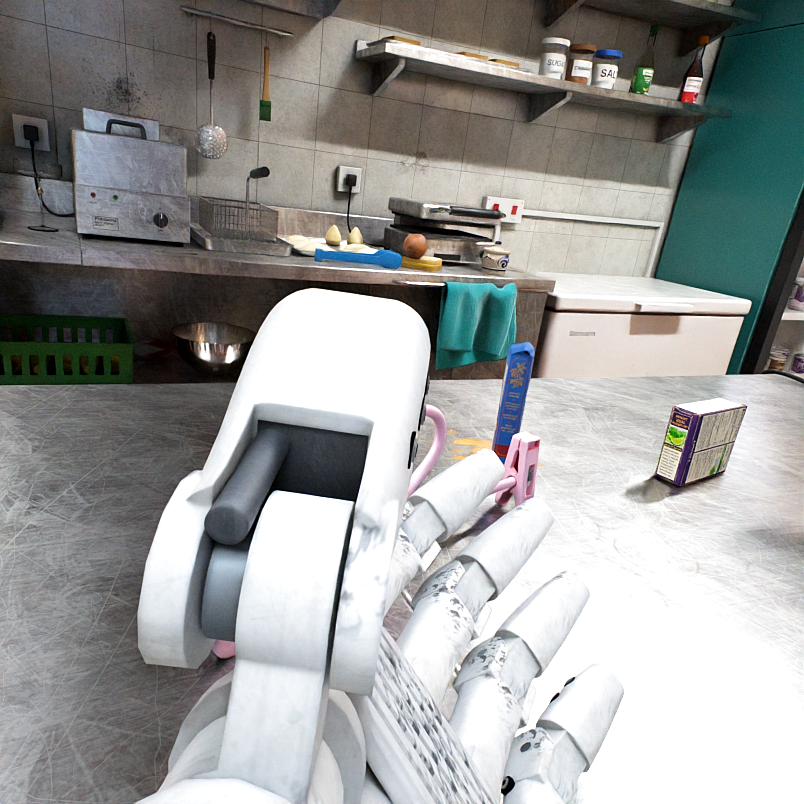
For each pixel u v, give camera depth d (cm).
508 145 265.9
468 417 74.7
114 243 173.7
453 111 252.0
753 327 274.0
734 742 34.3
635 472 65.4
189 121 218.0
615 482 62.5
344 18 226.1
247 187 187.5
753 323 273.7
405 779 6.6
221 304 240.4
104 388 69.3
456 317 199.9
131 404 66.1
